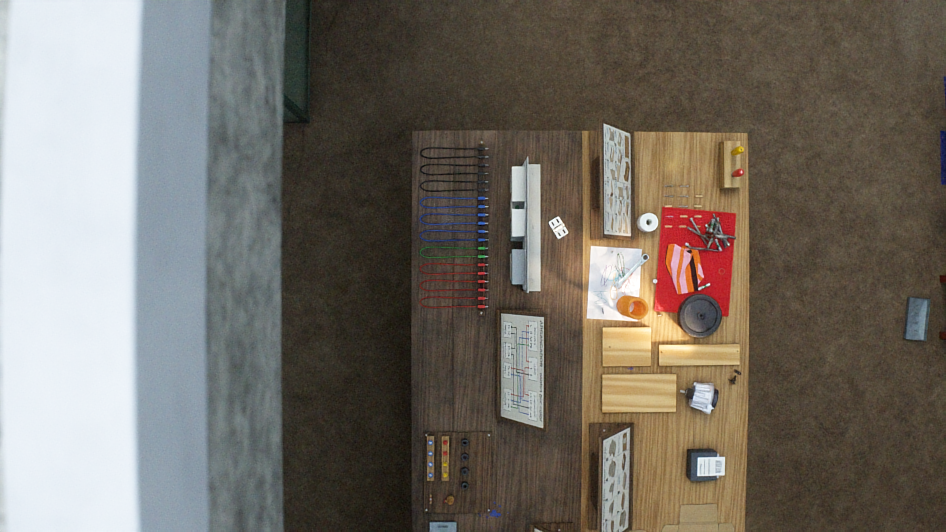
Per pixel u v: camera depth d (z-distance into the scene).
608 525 3.269
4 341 0.847
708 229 3.486
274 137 1.482
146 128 0.881
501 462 3.502
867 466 4.275
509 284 3.516
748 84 4.314
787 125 4.310
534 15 4.321
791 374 4.285
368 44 4.319
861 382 4.284
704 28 4.320
